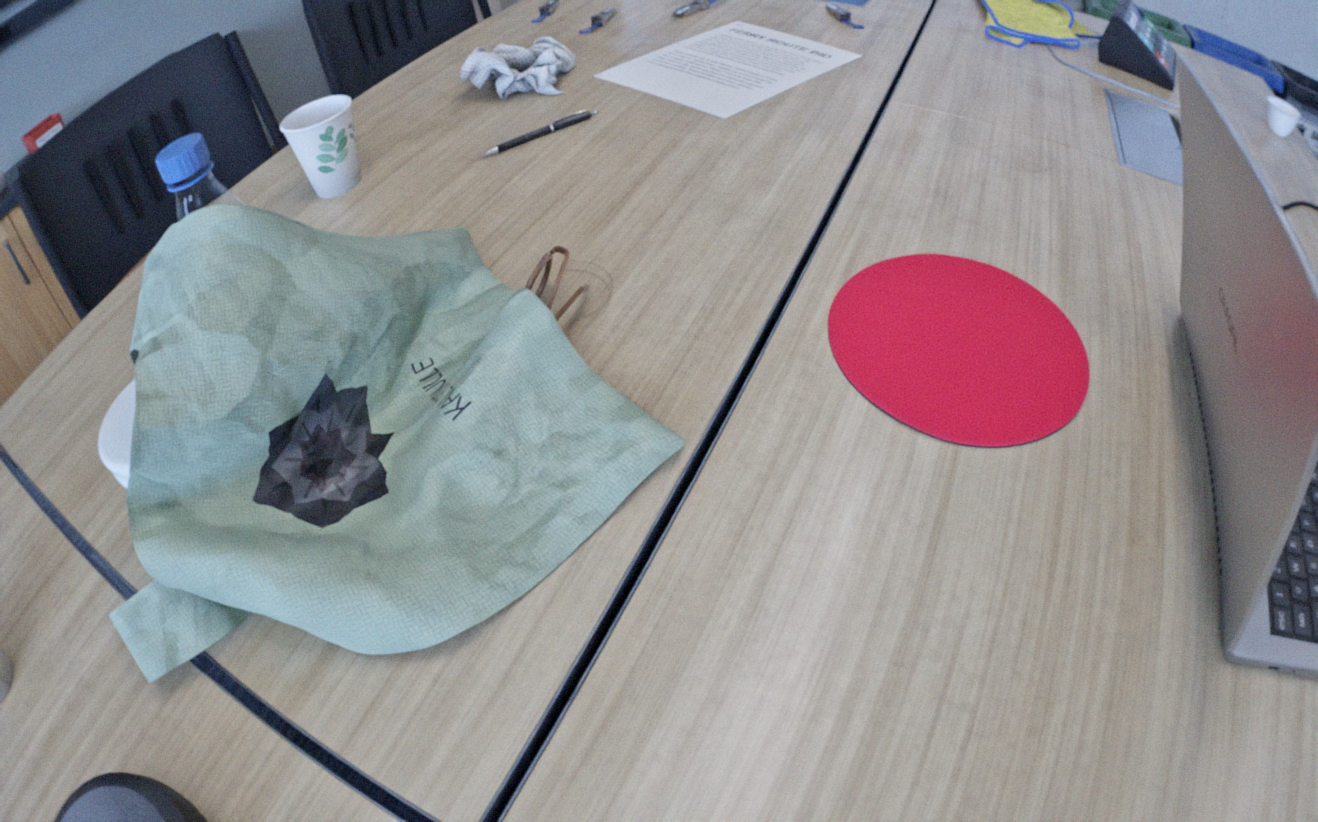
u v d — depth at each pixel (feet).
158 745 1.090
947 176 2.131
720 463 1.456
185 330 1.168
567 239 2.021
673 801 1.023
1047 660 1.095
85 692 1.158
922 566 1.255
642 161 2.290
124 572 1.367
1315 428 0.644
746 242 1.943
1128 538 1.227
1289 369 0.748
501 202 2.197
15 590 1.335
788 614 1.224
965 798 0.962
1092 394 1.483
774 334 1.692
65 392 1.835
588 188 2.201
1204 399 1.344
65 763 1.041
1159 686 1.015
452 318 1.812
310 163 2.247
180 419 1.137
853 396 1.543
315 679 1.193
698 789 1.033
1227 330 1.111
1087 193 2.052
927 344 1.618
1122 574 1.178
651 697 1.145
